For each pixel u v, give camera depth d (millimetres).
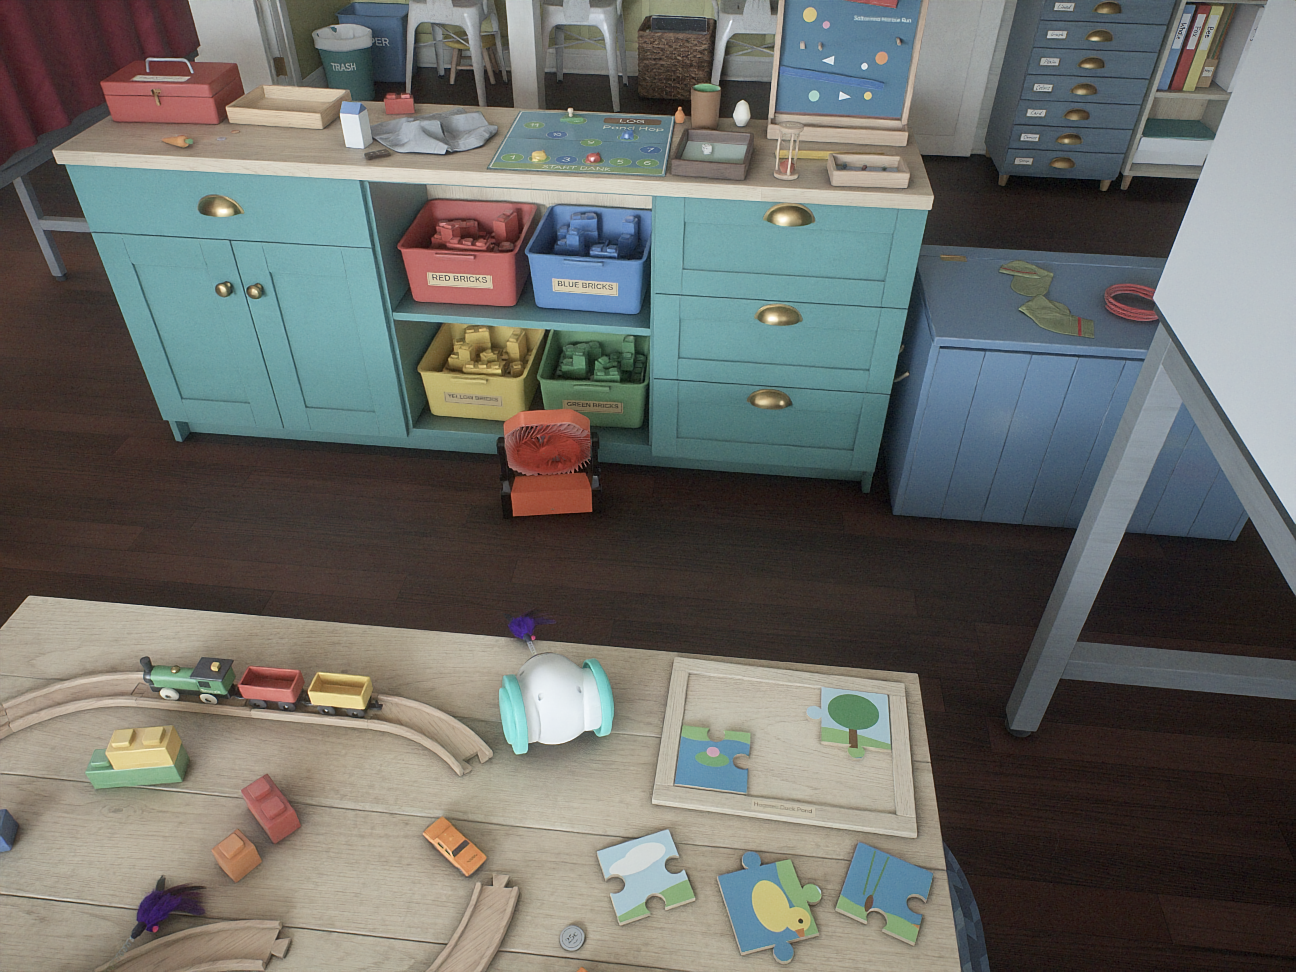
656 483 2367
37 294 3085
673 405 2219
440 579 2096
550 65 5052
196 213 2033
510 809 1048
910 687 1187
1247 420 1016
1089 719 1823
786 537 2217
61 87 2132
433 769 1086
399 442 2459
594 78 4985
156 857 999
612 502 2307
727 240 1955
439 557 2150
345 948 928
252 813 1040
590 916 956
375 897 969
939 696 1862
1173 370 1231
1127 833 1637
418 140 1956
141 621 1257
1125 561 2168
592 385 2284
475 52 4410
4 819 999
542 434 2098
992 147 4011
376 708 1132
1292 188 967
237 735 1119
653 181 1865
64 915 950
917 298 2176
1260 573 2143
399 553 2159
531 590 2073
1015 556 2176
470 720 1140
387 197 2083
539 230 2190
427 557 2149
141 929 914
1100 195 3840
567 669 1081
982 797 1689
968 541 2214
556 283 2136
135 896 966
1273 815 1668
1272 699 1866
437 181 1910
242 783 1069
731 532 2228
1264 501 1001
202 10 4077
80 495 2303
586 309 2173
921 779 1084
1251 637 1992
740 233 1943
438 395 2364
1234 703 1858
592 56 5001
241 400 2354
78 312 2997
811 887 976
